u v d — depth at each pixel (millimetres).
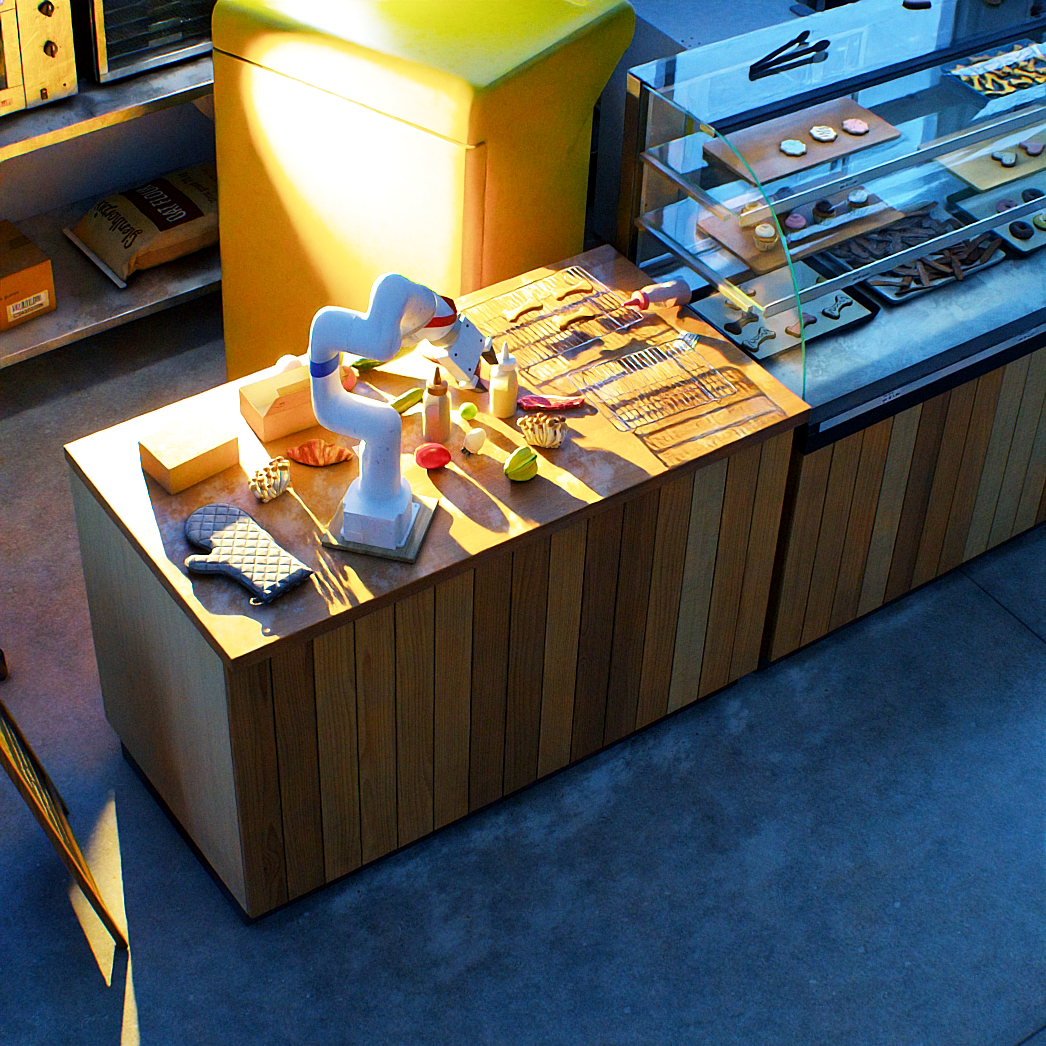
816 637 5065
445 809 4543
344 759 4223
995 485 5173
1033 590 5363
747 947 4456
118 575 4249
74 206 6174
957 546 5231
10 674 4997
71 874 4155
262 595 3918
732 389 4487
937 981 4393
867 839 4701
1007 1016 4322
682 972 4400
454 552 4058
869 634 5218
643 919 4508
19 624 5131
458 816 4588
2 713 4320
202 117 6359
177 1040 4210
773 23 5902
